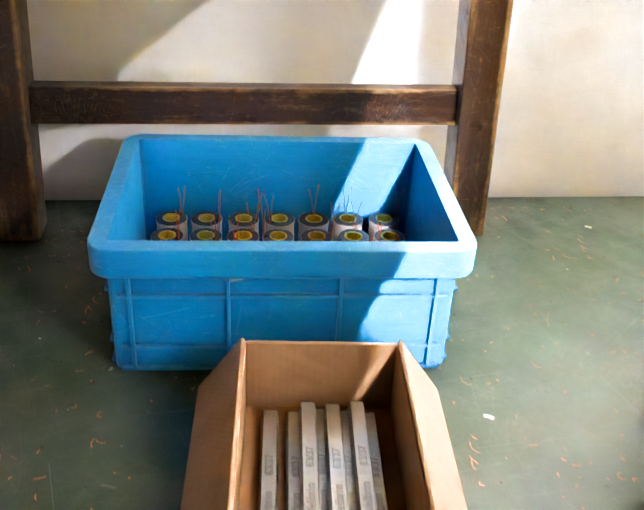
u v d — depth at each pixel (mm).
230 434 676
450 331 974
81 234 1138
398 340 879
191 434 757
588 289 1072
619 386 897
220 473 649
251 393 822
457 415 843
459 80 1060
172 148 1026
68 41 1106
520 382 895
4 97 993
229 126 1194
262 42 1135
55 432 795
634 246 1181
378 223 1049
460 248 810
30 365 882
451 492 674
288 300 841
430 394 790
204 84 1044
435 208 930
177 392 855
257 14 1114
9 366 879
